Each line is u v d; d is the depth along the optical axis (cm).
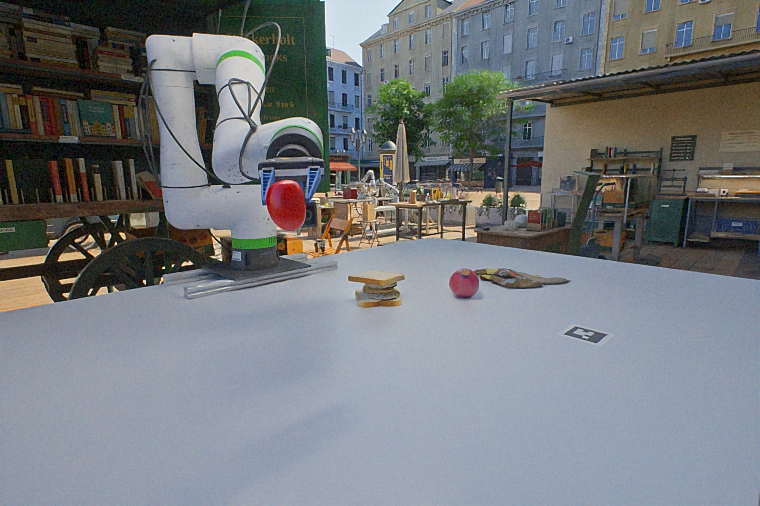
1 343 76.3
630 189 497.6
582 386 59.4
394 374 63.4
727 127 645.1
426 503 38.3
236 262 119.6
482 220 938.7
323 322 86.3
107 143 217.6
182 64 102.7
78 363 67.8
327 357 69.6
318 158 67.0
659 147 713.5
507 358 68.7
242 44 103.7
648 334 78.5
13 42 200.6
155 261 279.7
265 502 38.6
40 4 212.9
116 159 246.2
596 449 45.7
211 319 88.5
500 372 63.8
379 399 56.3
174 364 67.3
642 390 58.1
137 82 223.8
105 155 242.0
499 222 908.0
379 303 96.7
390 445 46.7
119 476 42.0
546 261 145.8
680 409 53.4
